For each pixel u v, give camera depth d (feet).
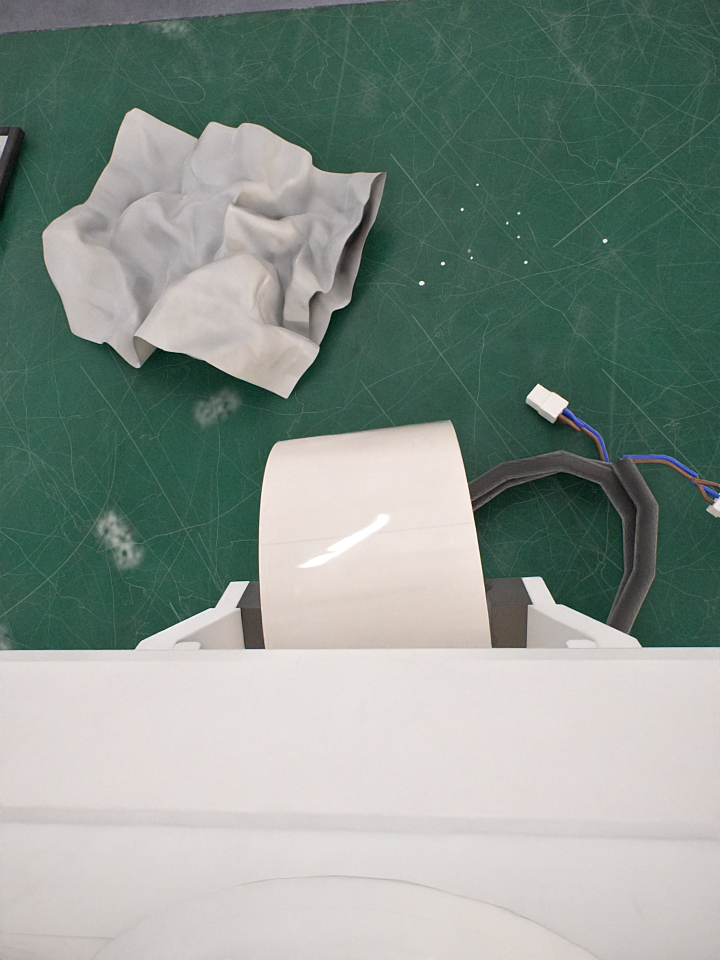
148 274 1.304
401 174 1.255
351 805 0.242
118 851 0.237
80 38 1.544
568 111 1.206
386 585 0.423
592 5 1.248
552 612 0.432
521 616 0.452
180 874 0.226
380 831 0.239
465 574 0.417
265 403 1.205
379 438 0.511
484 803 0.239
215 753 0.274
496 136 1.228
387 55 1.329
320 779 0.256
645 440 1.036
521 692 0.302
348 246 1.220
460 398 1.122
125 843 0.240
